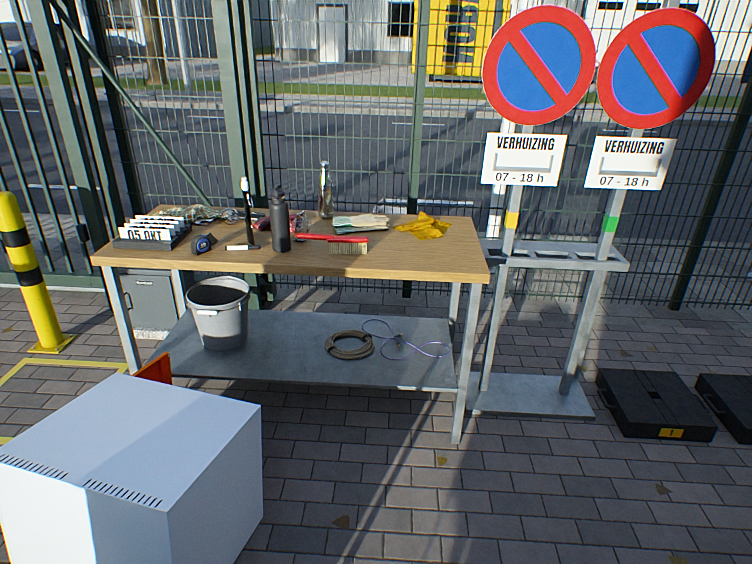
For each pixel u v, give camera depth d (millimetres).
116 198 3015
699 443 2247
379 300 3336
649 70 1727
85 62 2662
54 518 1377
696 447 2225
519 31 1690
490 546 1780
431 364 2205
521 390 2500
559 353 2842
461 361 1995
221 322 2163
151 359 2191
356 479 2027
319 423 2304
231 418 1613
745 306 3377
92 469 1360
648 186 1929
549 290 3518
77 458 1396
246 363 2181
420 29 2598
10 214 2404
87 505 1317
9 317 3046
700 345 2946
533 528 1848
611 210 1987
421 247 1976
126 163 3032
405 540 1793
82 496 1311
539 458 2148
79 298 3269
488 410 2366
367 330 2436
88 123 2792
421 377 2122
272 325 2457
